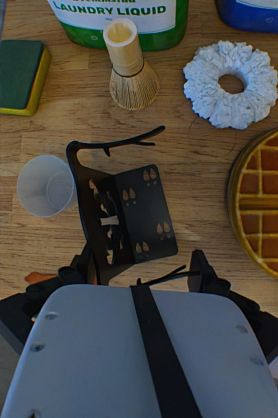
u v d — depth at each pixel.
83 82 0.330
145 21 0.259
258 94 0.281
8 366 1.278
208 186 0.312
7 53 0.308
